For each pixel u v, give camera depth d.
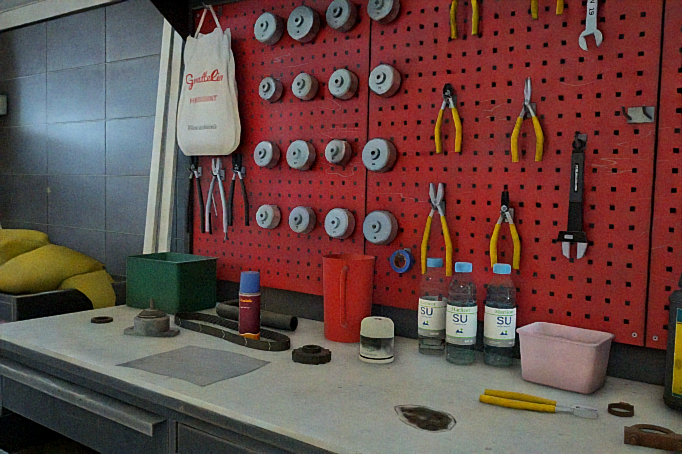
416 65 1.532
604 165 1.282
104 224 2.372
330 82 1.633
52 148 2.570
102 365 1.266
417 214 1.569
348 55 1.651
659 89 1.227
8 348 1.480
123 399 1.248
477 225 1.453
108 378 1.241
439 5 1.489
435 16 1.497
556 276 1.349
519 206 1.412
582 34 1.265
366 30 1.615
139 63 2.209
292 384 1.176
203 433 1.112
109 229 2.354
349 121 1.657
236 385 1.162
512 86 1.391
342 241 1.710
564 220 1.334
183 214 2.099
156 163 2.058
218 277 1.980
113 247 2.343
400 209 1.574
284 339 1.467
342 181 1.703
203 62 1.903
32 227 2.689
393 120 1.577
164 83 2.060
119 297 2.048
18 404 1.507
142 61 2.199
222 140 1.854
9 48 2.749
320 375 1.236
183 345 1.437
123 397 1.247
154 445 1.197
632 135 1.249
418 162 1.539
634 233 1.254
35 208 2.668
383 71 1.538
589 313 1.311
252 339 1.424
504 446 0.917
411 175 1.552
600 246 1.293
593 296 1.305
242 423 1.020
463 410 1.061
